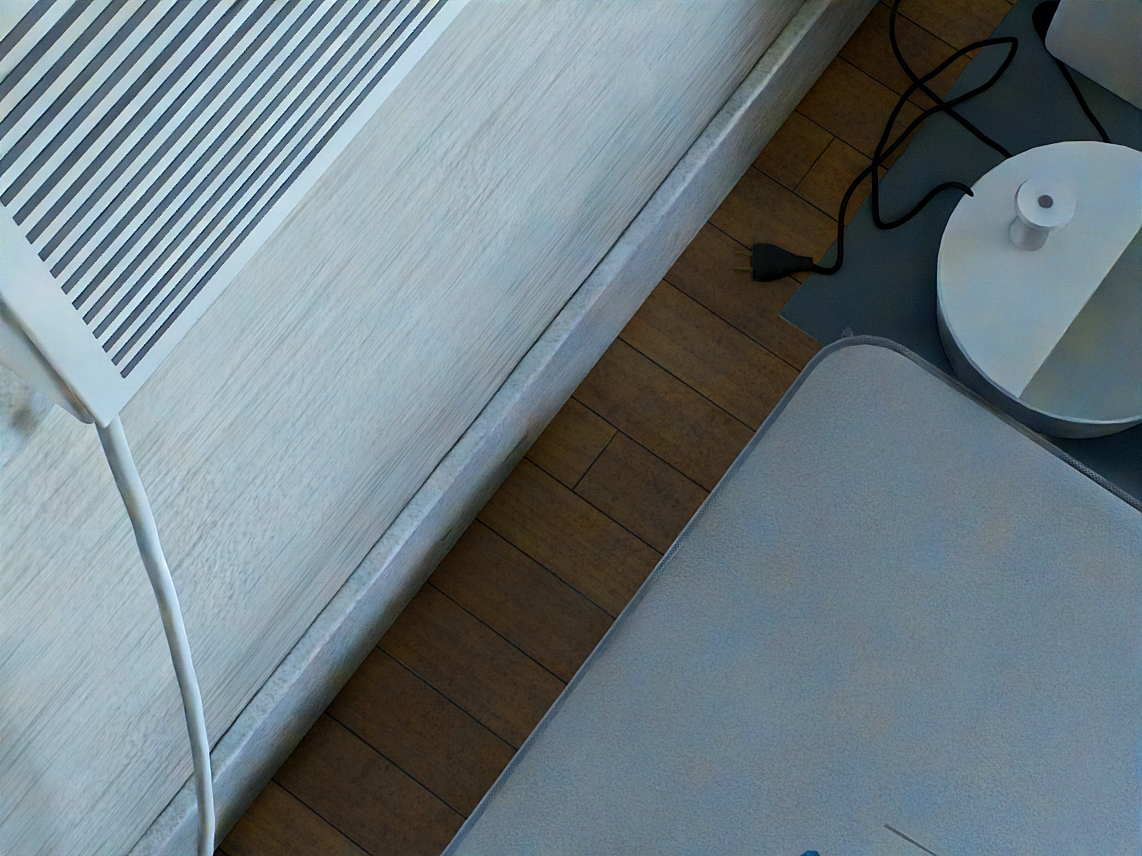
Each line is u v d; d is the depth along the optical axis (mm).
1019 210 1316
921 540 1238
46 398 623
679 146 1322
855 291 1448
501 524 1400
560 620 1378
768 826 1183
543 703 1361
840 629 1220
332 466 1086
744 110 1355
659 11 1099
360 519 1200
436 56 856
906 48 1511
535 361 1299
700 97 1292
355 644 1317
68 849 1097
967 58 1508
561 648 1372
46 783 997
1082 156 1392
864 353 1286
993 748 1195
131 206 519
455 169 965
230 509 983
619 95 1130
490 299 1154
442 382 1173
